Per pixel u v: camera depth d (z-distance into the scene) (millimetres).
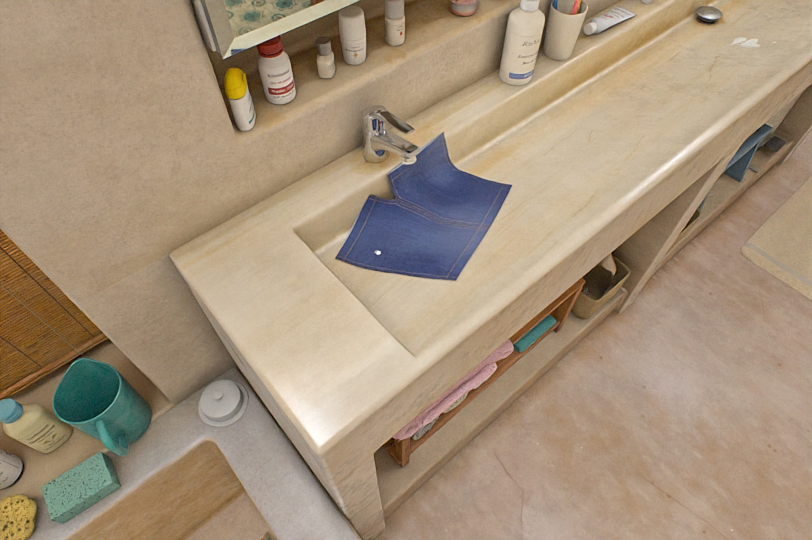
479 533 1368
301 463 1020
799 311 1752
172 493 1105
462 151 1023
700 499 1416
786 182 2093
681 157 928
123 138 642
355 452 728
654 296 1786
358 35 824
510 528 1375
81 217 672
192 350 1003
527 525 1379
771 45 1178
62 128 587
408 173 944
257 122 785
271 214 852
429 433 1334
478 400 1450
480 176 1010
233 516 1327
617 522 1383
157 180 711
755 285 1811
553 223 868
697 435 1515
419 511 1399
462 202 960
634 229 1016
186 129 691
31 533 936
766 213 1999
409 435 1132
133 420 998
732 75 1113
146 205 725
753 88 1051
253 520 1322
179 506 1167
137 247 761
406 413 774
